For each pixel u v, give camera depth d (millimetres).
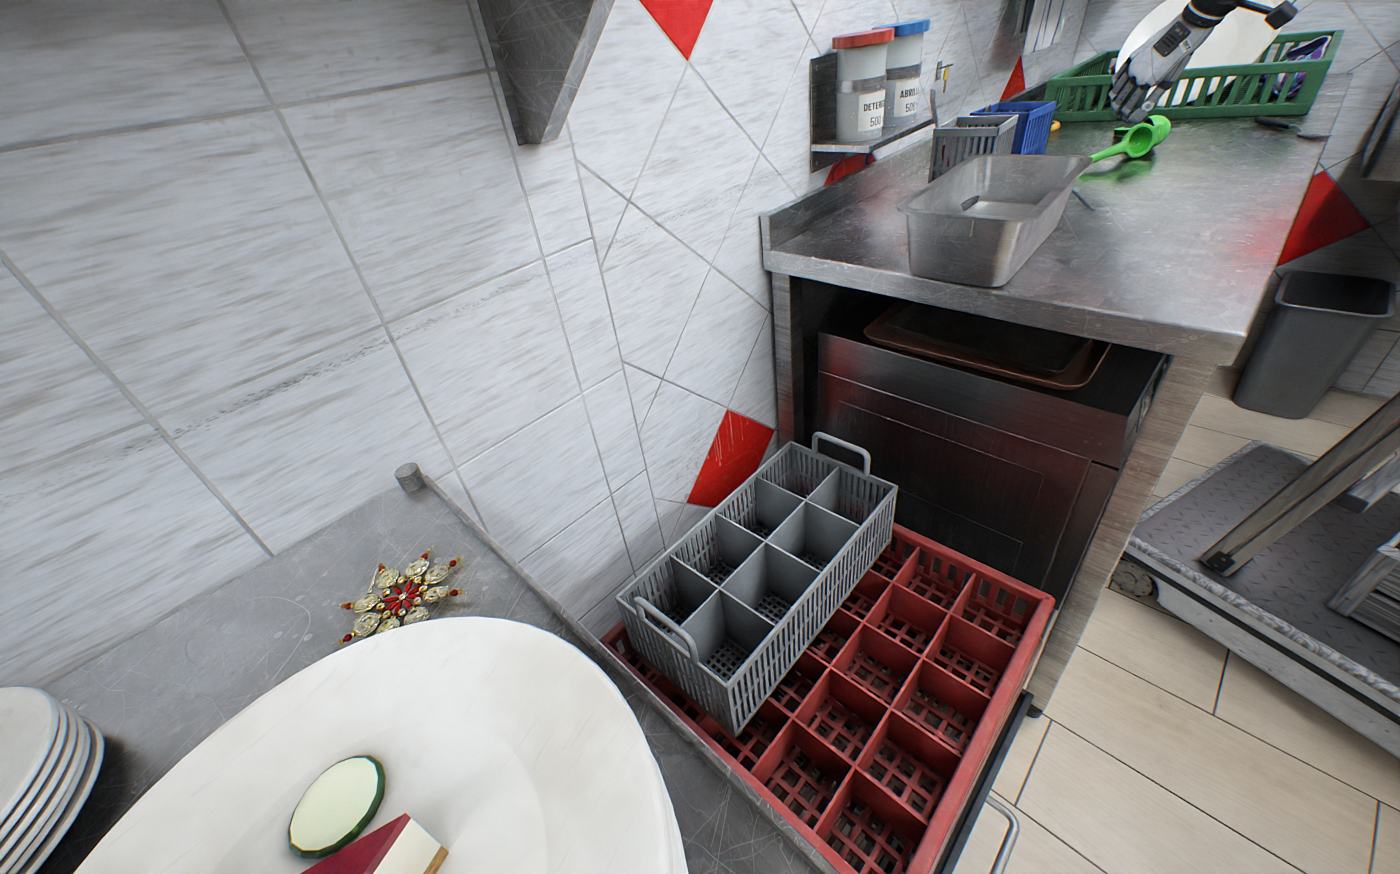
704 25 735
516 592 455
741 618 777
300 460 561
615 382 837
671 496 1033
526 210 644
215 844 258
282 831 260
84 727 373
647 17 671
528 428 751
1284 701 1075
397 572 478
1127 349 888
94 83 390
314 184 494
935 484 1055
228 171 451
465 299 628
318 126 482
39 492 438
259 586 500
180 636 465
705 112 785
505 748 276
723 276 932
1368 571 968
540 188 647
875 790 673
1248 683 1107
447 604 454
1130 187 978
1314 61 1134
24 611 455
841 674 779
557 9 478
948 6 1152
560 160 653
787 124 918
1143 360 858
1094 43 1750
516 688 295
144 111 410
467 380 663
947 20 1168
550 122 569
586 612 969
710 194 846
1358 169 1520
